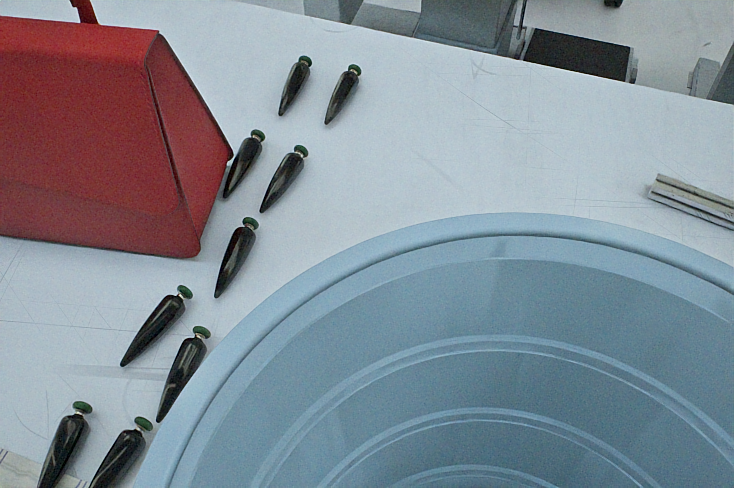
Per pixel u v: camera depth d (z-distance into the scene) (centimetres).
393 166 78.8
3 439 61.8
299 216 75.1
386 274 34.5
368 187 77.2
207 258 72.2
